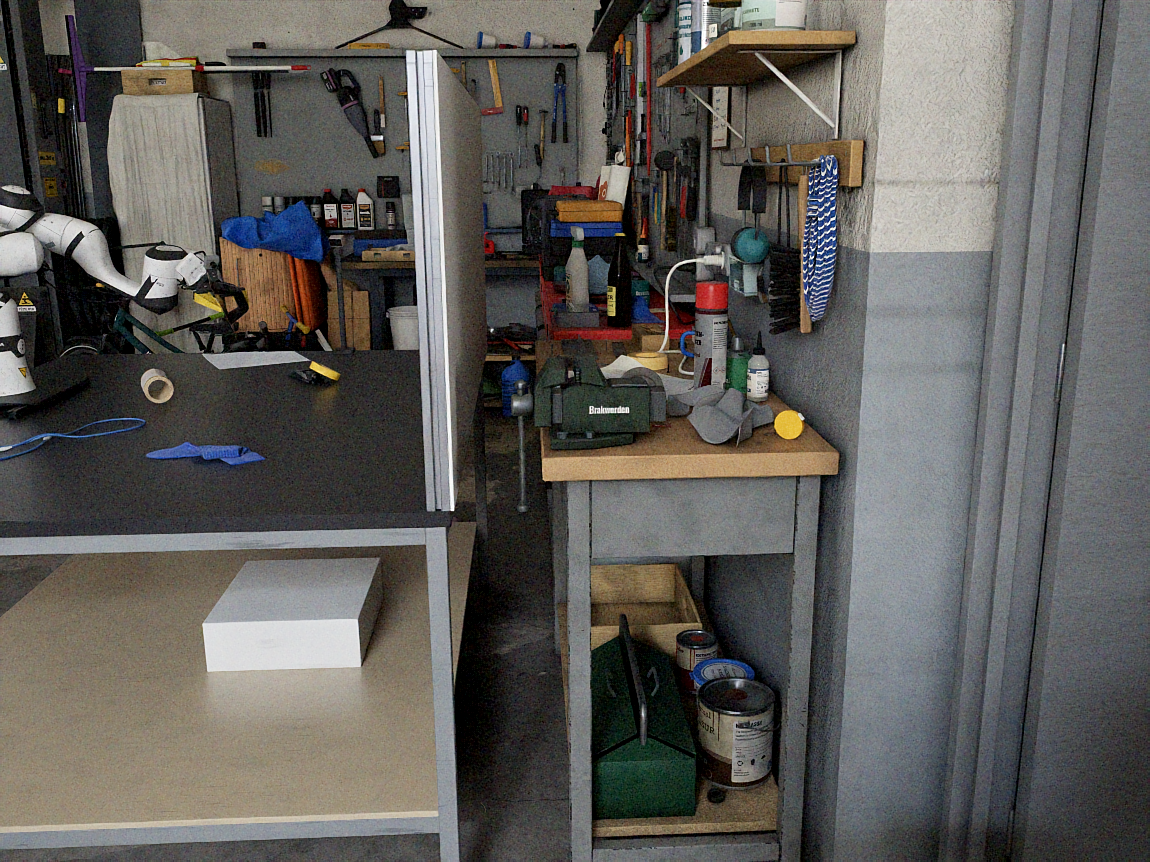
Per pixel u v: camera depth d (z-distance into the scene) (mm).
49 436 2189
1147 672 1668
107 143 6007
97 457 2062
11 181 5489
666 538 1762
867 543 1692
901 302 1596
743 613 2576
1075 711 1674
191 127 5513
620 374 2348
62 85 5469
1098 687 1667
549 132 6177
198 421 2351
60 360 3116
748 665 2297
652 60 3893
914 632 1737
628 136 4710
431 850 2125
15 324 2519
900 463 1661
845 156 1614
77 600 2802
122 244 5583
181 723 2176
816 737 1934
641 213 4238
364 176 6183
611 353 2616
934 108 1527
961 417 1648
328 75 5945
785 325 1892
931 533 1694
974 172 1553
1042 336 1561
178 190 5580
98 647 2525
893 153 1540
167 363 3056
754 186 2034
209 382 2780
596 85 6156
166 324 5753
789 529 1770
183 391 2669
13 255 2468
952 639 1744
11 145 5445
